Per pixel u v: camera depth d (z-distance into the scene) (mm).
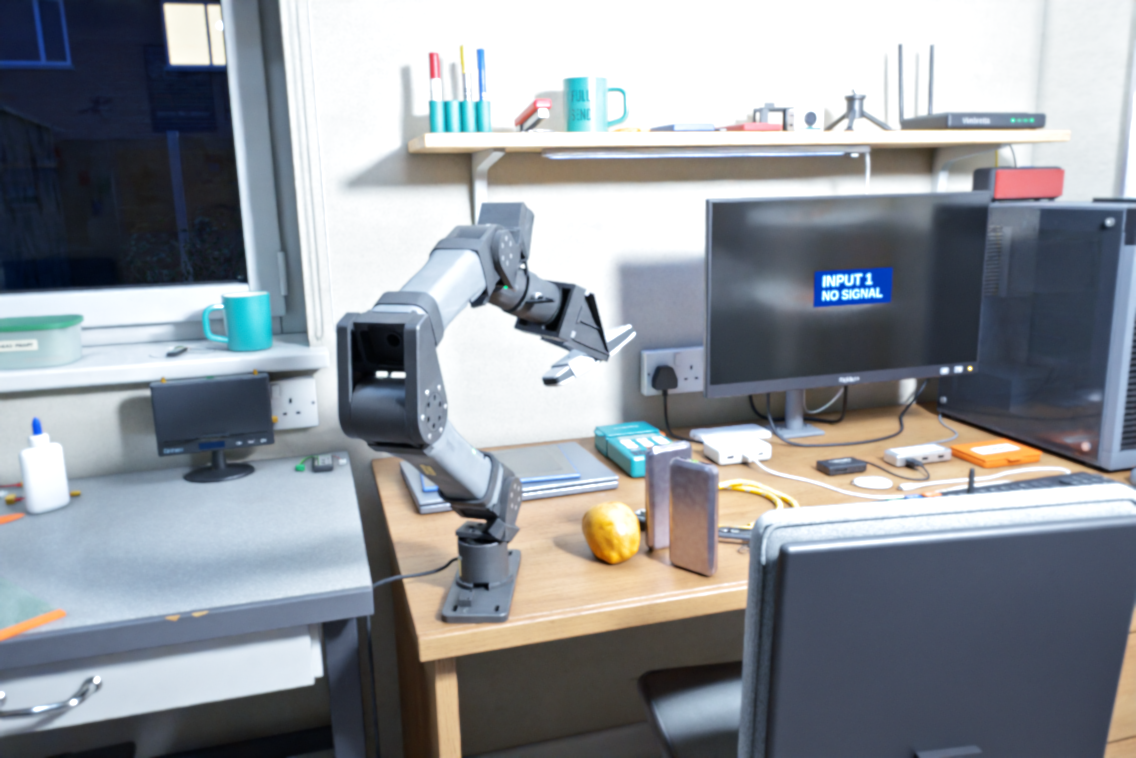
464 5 1520
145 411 1503
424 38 1512
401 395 825
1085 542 904
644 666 1884
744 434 1697
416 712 1339
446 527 1290
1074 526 899
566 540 1233
